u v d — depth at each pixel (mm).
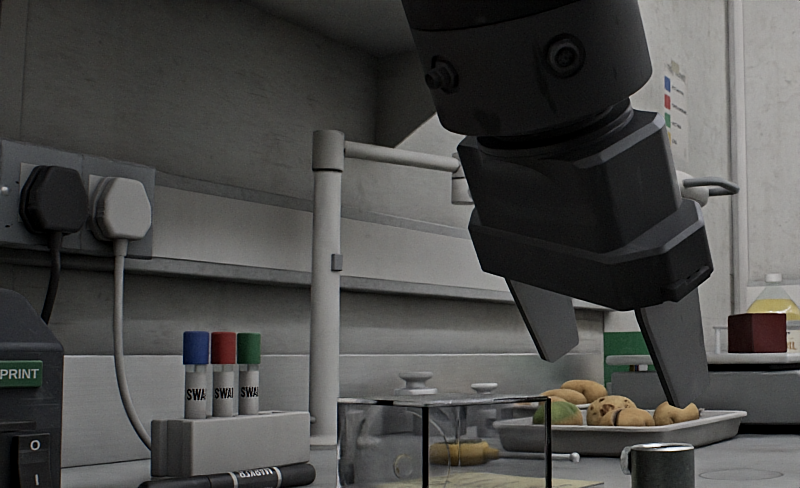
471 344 1453
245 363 786
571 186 370
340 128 1214
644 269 376
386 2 1087
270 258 1050
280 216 1067
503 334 1534
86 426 844
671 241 378
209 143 1025
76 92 883
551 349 476
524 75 345
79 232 797
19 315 578
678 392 420
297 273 1088
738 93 2569
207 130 1023
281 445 796
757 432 1176
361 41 1221
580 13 343
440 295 1333
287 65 1134
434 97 372
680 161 2238
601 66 354
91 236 807
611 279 379
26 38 840
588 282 390
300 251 1092
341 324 1200
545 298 467
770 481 726
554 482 725
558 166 369
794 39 2522
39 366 560
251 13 1085
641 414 954
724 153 2513
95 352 890
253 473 677
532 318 463
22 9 835
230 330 1039
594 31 348
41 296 844
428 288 1308
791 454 916
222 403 759
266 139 1100
